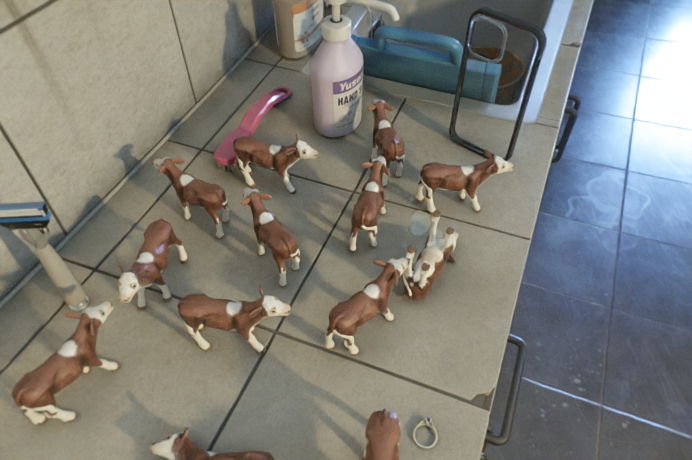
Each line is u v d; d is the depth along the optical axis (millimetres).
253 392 471
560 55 810
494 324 514
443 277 549
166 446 421
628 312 1534
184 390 473
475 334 507
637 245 1689
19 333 511
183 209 613
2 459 439
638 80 2249
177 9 648
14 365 490
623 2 2654
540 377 1407
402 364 487
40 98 507
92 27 540
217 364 488
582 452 1287
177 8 647
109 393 472
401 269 479
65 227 579
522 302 1555
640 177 1883
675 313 1532
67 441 446
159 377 481
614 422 1333
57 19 502
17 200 515
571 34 846
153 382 478
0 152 485
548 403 1362
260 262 563
